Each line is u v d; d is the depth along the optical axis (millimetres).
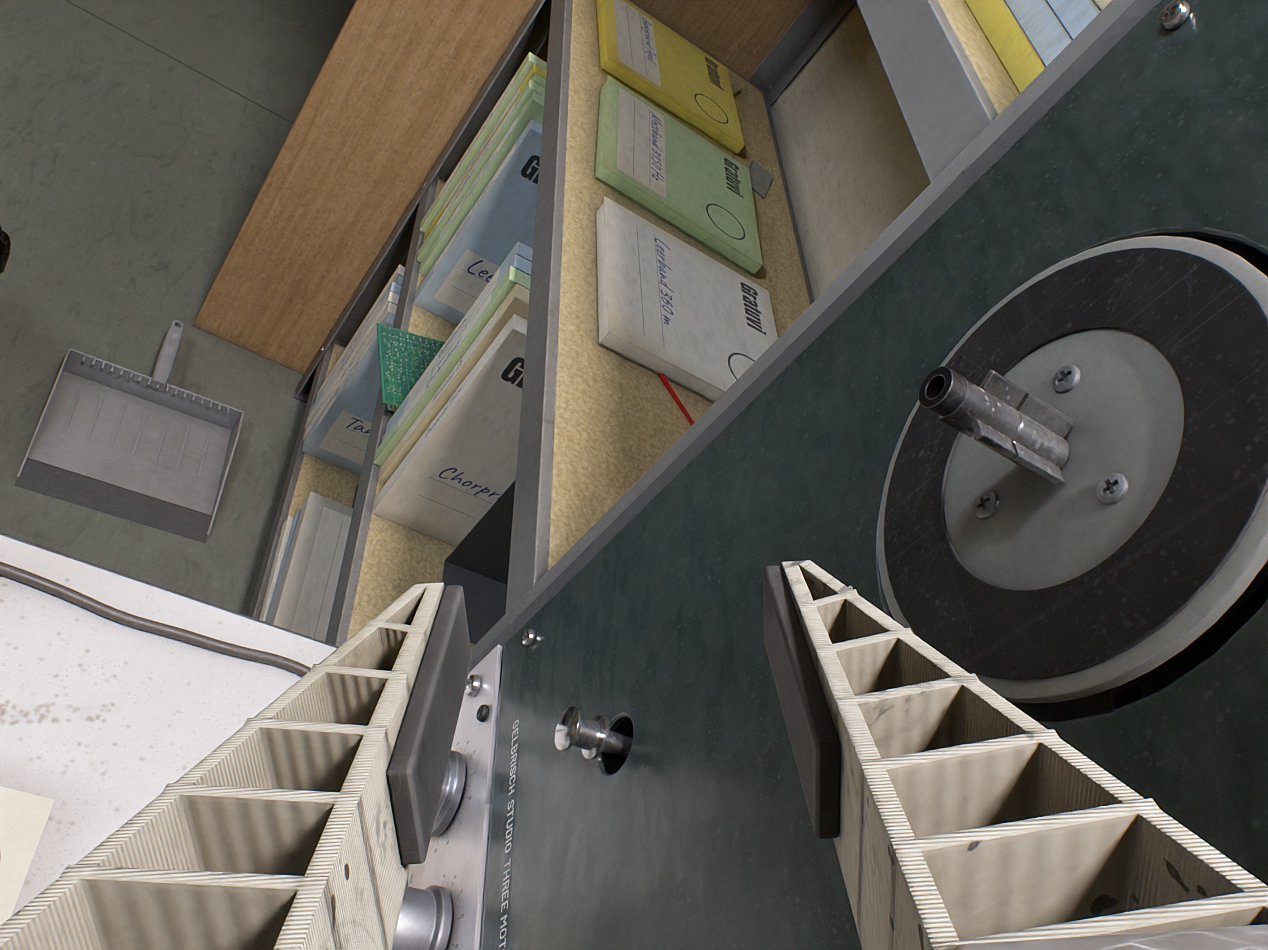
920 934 62
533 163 1164
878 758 77
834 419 268
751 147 1268
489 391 948
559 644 349
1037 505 196
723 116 1225
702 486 311
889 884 70
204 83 2098
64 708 449
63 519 1380
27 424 1431
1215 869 64
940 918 61
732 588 276
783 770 232
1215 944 55
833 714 87
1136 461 181
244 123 2096
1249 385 168
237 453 1607
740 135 1221
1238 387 169
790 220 1202
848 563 241
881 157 1121
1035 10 509
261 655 512
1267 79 195
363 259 1625
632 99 1099
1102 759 169
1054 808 78
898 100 494
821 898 207
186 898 69
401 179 1531
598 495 710
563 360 779
